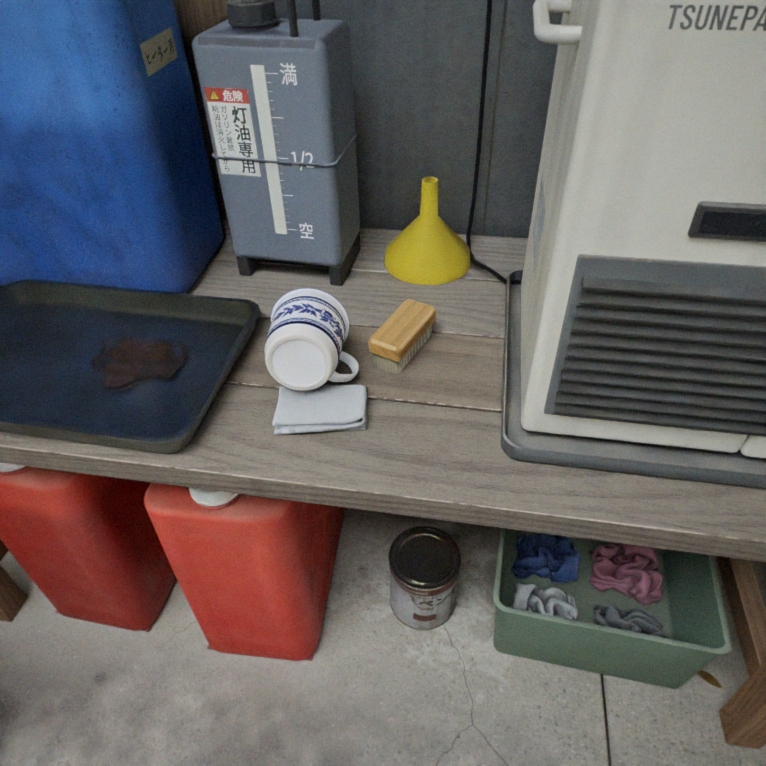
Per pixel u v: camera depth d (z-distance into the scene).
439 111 0.832
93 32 0.597
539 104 0.805
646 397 0.527
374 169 0.903
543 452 0.569
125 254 0.769
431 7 0.752
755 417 0.524
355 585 1.038
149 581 0.949
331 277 0.818
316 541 0.888
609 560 1.056
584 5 0.425
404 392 0.664
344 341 0.696
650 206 0.427
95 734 0.871
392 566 0.923
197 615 0.870
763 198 0.410
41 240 0.773
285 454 0.600
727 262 0.444
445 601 0.933
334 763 0.837
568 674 0.921
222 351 0.719
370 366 0.698
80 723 0.882
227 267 0.869
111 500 0.826
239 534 0.713
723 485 0.561
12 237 0.777
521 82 0.791
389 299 0.800
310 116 0.676
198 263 0.829
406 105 0.834
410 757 0.841
